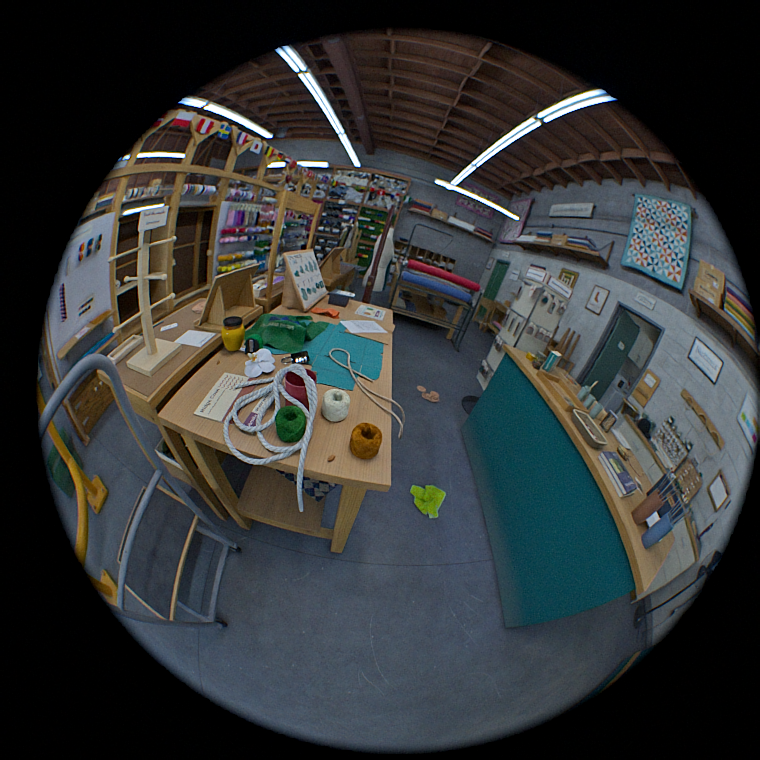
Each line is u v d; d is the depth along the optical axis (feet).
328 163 13.749
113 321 2.304
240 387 1.792
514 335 5.974
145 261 0.849
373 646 1.899
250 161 12.509
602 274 7.665
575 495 2.501
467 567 3.448
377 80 3.571
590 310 8.704
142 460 2.518
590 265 8.453
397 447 5.607
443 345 12.313
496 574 3.360
